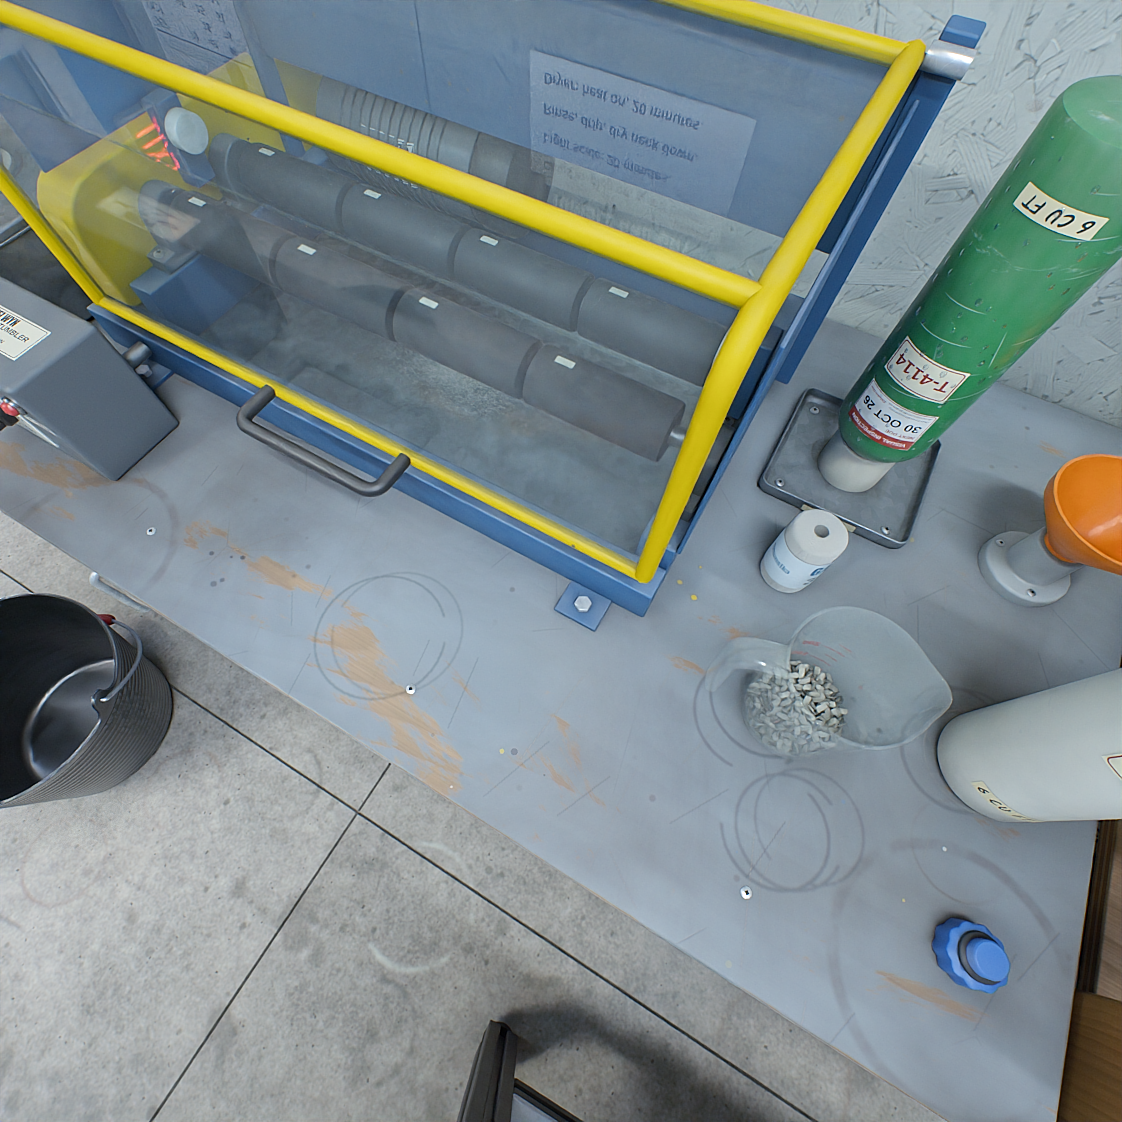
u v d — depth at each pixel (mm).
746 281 231
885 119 290
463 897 936
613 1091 833
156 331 510
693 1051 855
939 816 428
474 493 442
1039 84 434
